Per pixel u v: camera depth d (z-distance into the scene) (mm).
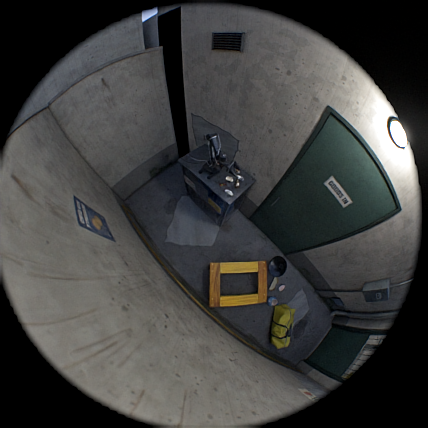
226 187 1441
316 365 681
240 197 1730
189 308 1104
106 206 1174
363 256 649
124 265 737
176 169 2645
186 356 403
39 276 119
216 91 917
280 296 1782
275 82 515
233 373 416
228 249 2084
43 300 89
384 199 307
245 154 1332
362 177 450
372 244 515
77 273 305
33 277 92
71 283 244
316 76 259
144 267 1036
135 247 1215
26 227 126
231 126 1173
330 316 1470
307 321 1529
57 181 425
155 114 1522
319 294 1709
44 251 187
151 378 163
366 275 625
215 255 2047
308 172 879
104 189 1484
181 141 2139
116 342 221
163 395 105
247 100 809
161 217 2256
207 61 637
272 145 993
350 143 410
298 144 785
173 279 1541
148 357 257
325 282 1411
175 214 2281
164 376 203
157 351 321
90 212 728
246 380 363
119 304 409
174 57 709
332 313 1368
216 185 1448
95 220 742
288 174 1118
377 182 332
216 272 1732
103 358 123
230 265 1769
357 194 552
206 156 1611
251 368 569
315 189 916
